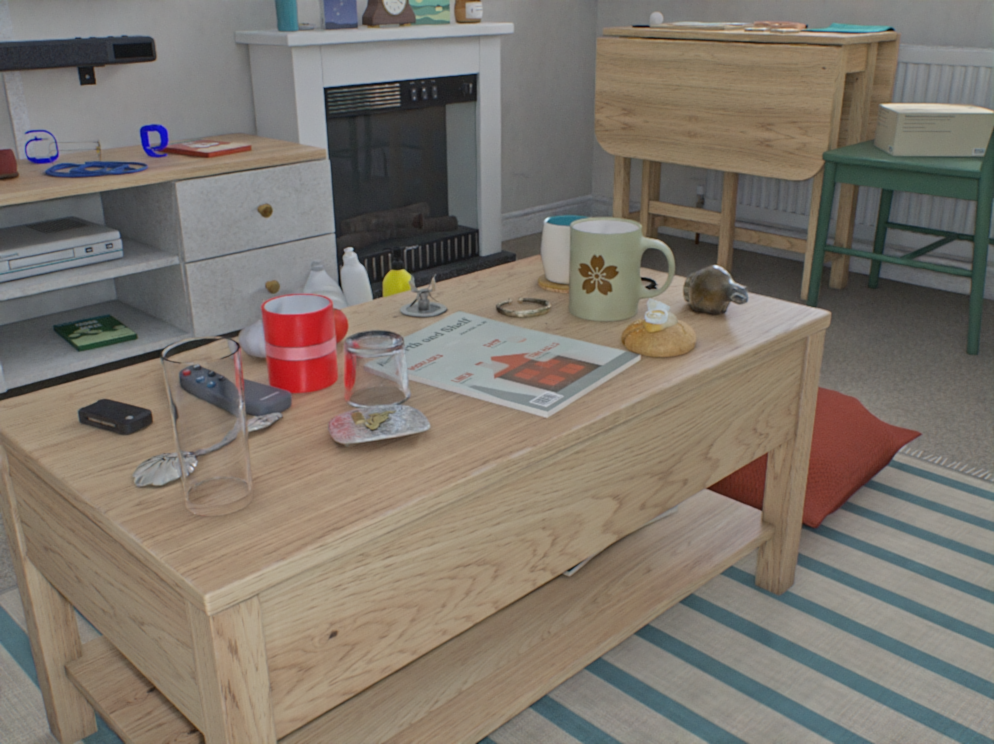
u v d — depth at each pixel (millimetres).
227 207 2290
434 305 1419
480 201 3189
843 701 1297
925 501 1790
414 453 978
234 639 791
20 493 1082
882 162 2500
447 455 973
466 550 975
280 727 860
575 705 1294
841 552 1633
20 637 1438
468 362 1190
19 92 2331
